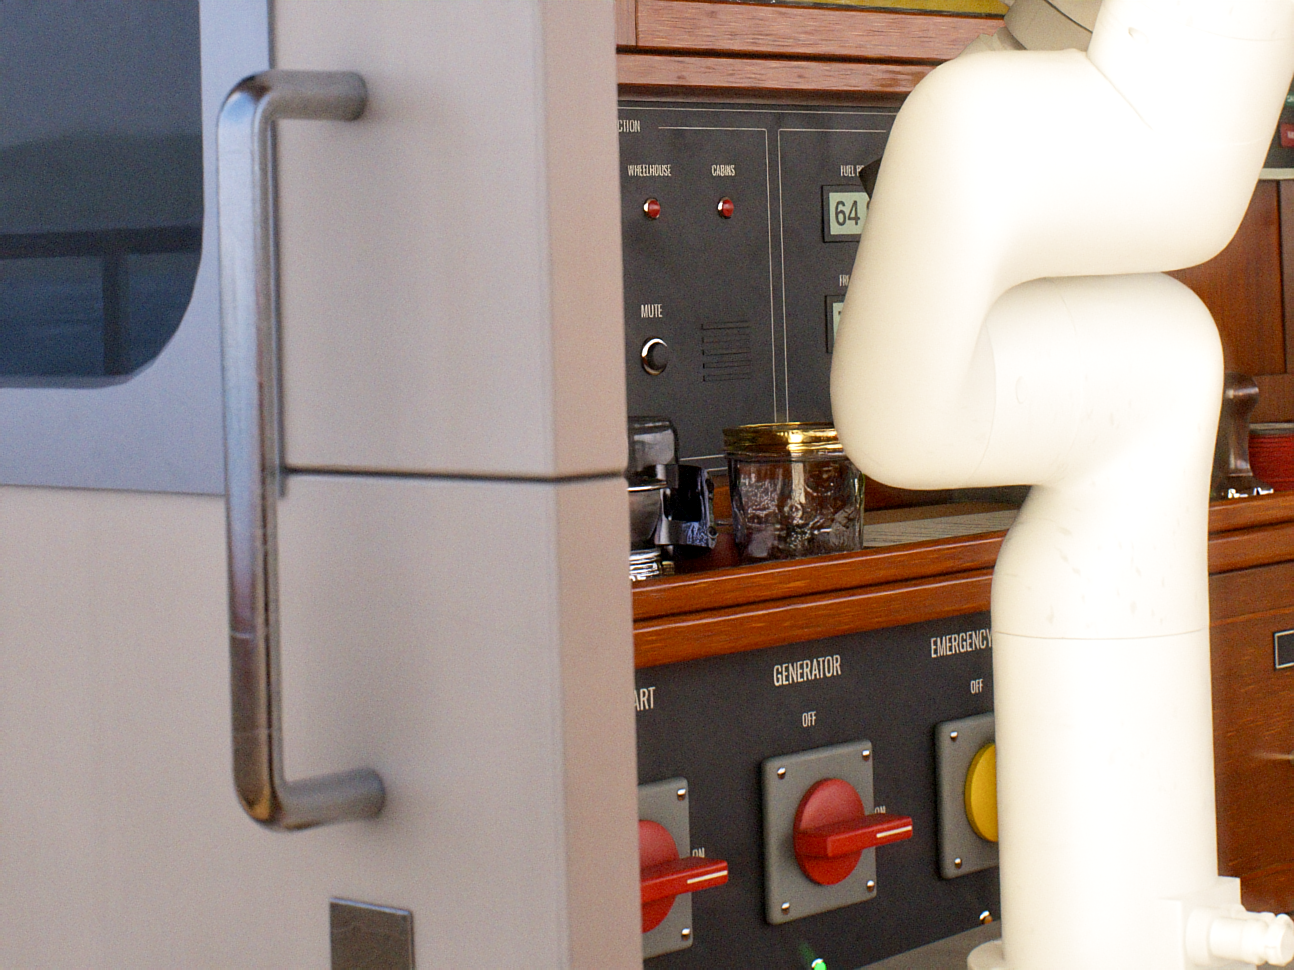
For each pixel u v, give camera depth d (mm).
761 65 2177
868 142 2334
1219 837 2032
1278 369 2951
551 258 947
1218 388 1374
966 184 1275
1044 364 1336
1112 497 1359
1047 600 1356
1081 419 1344
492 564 958
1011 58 1300
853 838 1774
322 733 1010
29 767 1117
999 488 2298
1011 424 1332
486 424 961
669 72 2108
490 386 960
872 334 1334
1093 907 1342
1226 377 2227
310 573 1015
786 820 1785
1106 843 1342
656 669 1729
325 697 1010
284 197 1027
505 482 958
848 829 1776
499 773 955
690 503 1904
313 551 1015
